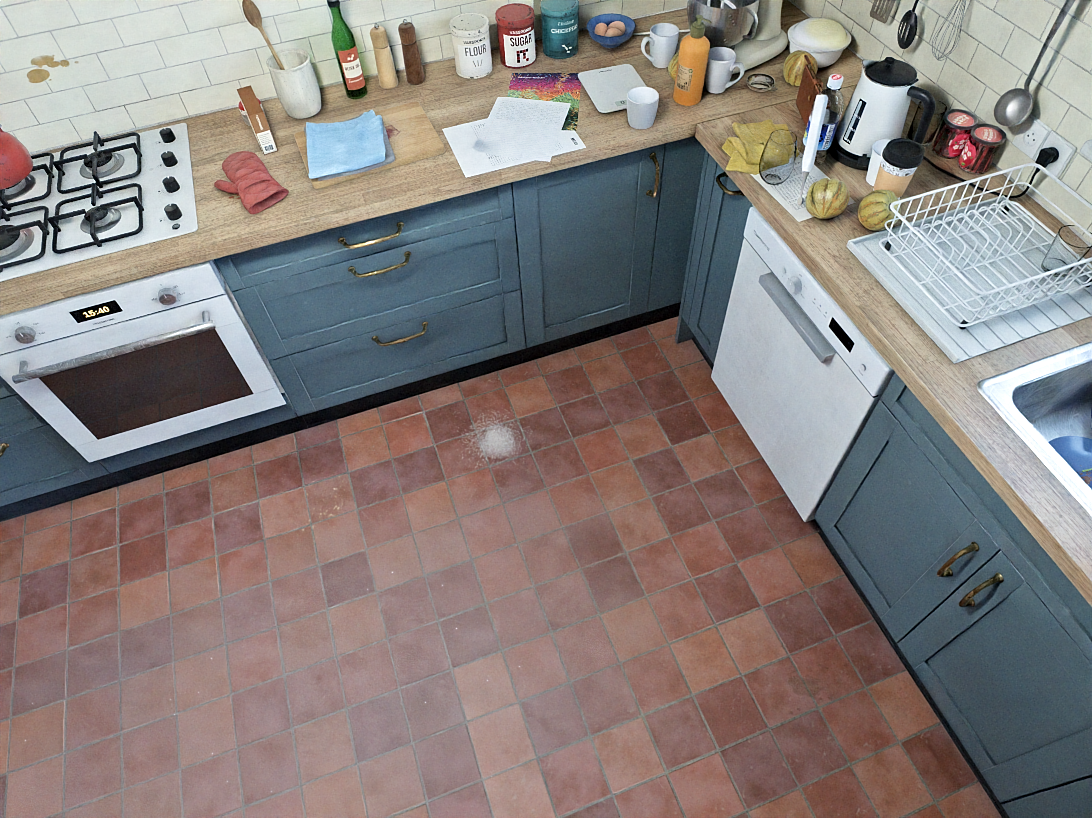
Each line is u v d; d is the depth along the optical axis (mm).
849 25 2145
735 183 1867
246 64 2026
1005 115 1679
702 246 2254
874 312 1535
